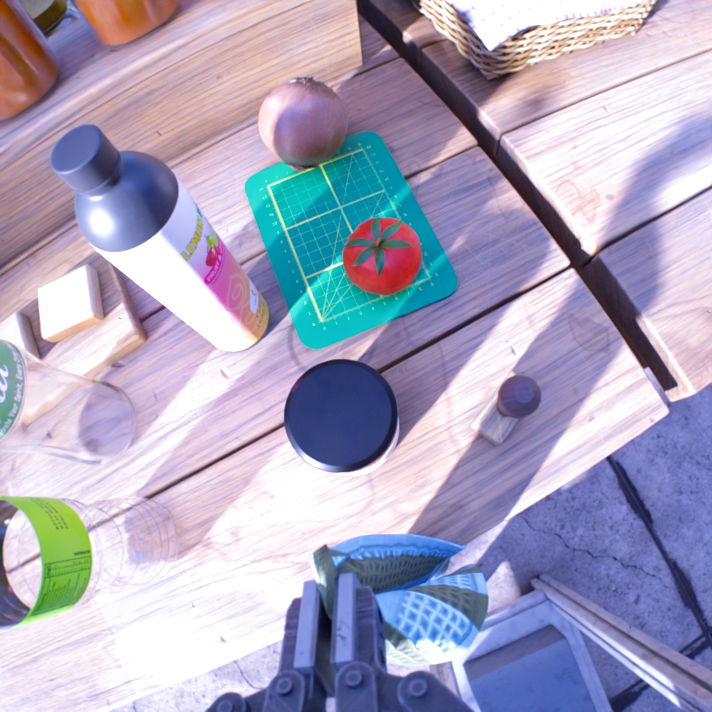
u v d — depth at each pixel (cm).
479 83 40.9
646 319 33.4
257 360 35.5
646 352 35.1
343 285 36.0
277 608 30.5
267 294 36.9
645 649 51.5
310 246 37.2
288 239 37.6
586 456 31.2
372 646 13.2
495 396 31.2
